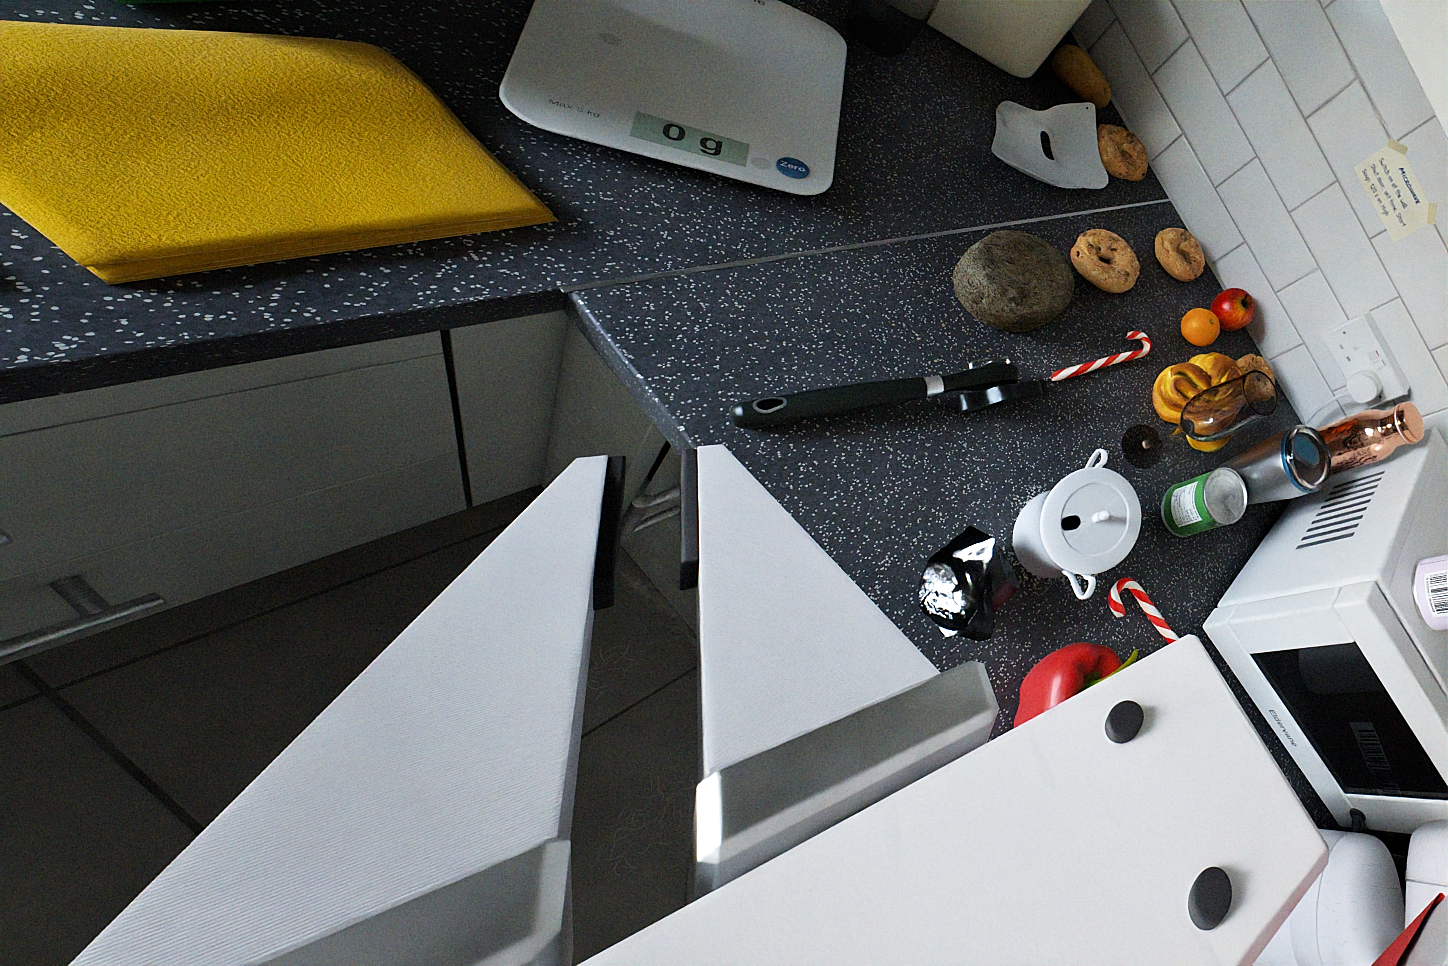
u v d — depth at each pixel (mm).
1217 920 69
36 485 317
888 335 474
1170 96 808
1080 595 463
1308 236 804
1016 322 542
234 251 257
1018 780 74
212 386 317
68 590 402
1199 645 104
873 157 520
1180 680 96
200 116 260
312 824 53
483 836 56
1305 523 704
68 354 226
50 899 498
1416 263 755
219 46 270
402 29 326
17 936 485
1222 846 78
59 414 285
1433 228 728
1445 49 358
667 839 762
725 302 396
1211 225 862
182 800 550
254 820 52
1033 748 78
